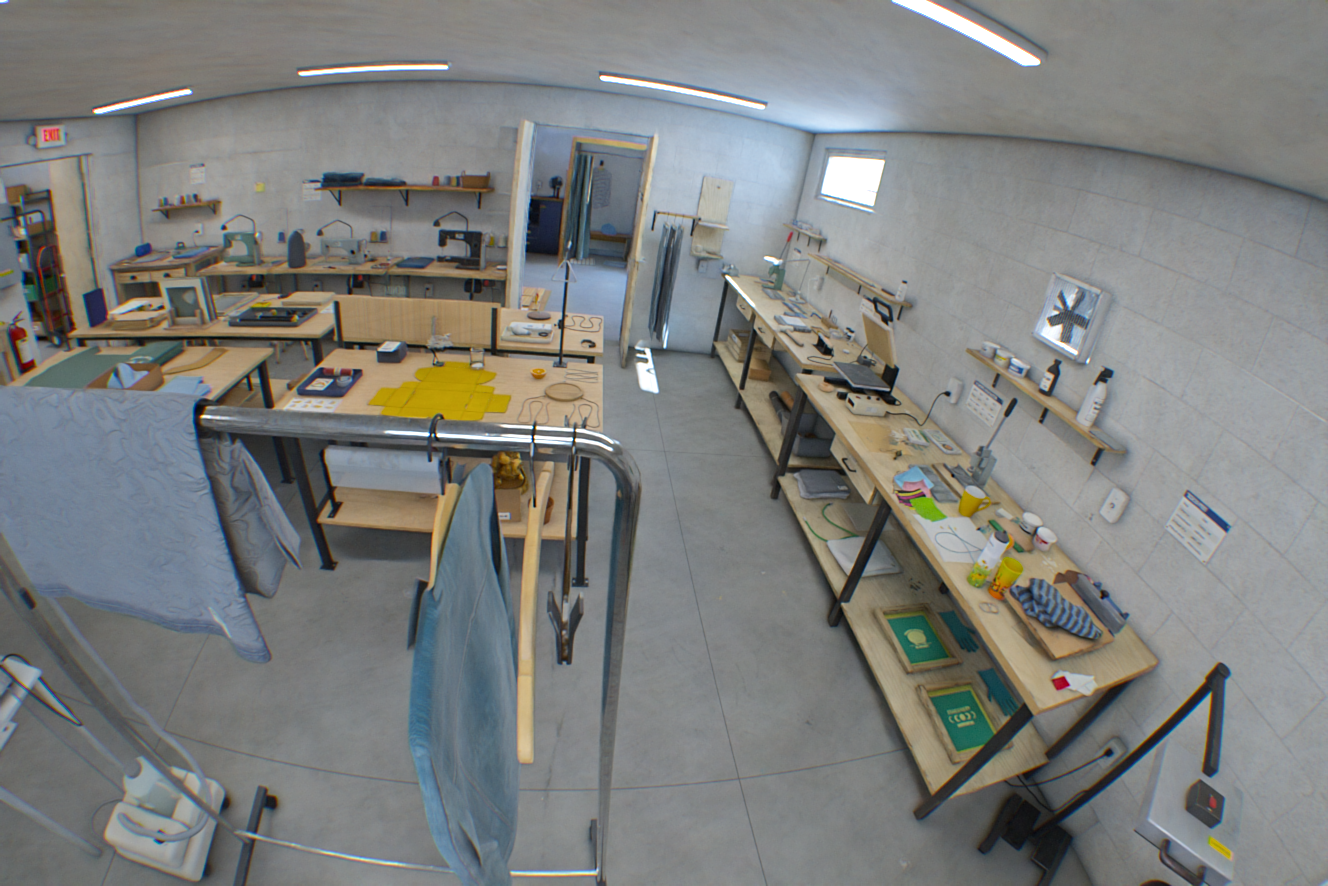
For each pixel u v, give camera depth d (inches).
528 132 145.57
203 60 58.65
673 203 180.98
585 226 302.52
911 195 118.58
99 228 97.75
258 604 67.94
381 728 59.01
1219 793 25.43
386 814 48.75
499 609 26.35
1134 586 59.45
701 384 186.68
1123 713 56.74
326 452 71.64
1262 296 41.46
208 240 137.59
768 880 53.40
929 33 46.17
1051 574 67.23
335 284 164.54
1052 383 74.34
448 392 78.71
